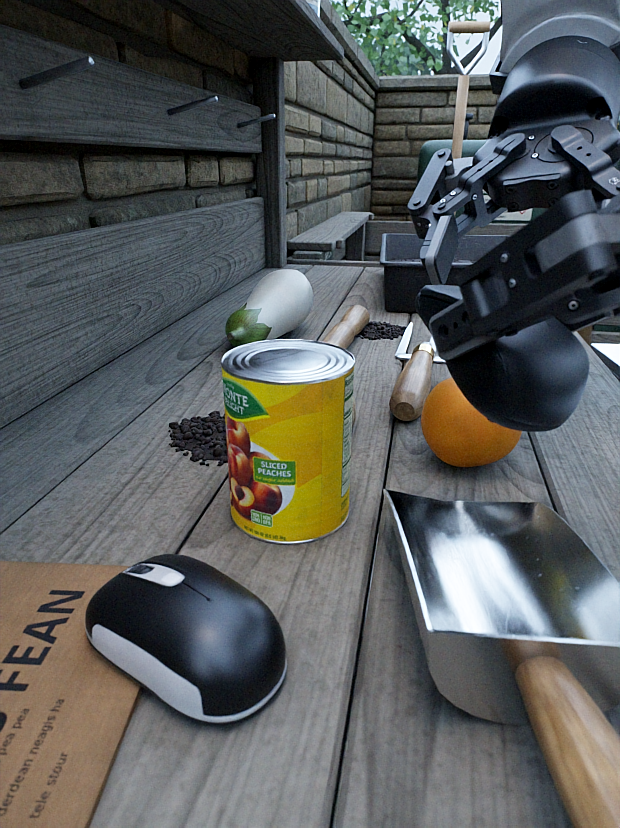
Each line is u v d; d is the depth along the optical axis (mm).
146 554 319
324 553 320
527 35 360
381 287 1005
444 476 400
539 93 333
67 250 530
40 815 188
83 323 565
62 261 524
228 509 361
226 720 217
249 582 298
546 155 329
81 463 421
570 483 391
